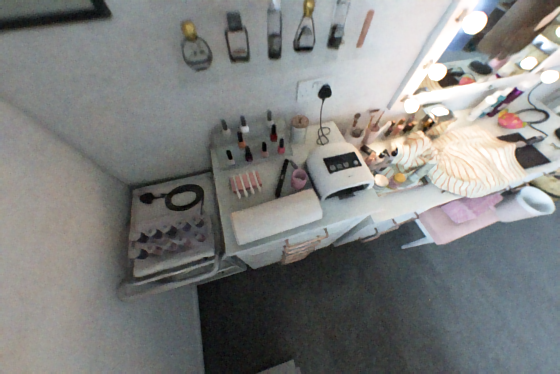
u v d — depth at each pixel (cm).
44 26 37.9
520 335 124.1
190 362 104.3
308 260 144.8
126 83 52.8
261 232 60.8
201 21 46.0
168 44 48.0
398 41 65.4
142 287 81.6
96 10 38.1
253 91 66.2
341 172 65.3
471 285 137.7
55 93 50.0
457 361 117.8
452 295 134.7
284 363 115.5
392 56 69.9
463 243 151.8
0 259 39.9
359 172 65.4
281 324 125.9
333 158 67.8
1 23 35.9
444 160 94.5
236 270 127.3
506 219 156.1
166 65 51.9
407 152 82.8
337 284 137.3
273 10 41.1
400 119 98.1
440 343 121.9
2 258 40.3
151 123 65.5
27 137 51.1
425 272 141.6
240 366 115.8
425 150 86.0
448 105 108.3
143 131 67.3
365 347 120.7
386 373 114.9
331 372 114.9
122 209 81.5
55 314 47.4
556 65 104.3
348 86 76.2
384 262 144.6
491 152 95.2
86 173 67.5
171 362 88.0
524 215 144.7
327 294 134.3
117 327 64.2
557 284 138.4
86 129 60.7
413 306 131.4
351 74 71.6
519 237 154.4
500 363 117.4
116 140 67.3
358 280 138.7
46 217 50.9
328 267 142.6
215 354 118.4
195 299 127.8
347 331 124.5
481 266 143.8
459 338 123.2
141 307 77.9
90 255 61.1
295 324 126.0
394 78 79.4
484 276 140.6
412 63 75.2
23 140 50.0
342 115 90.1
